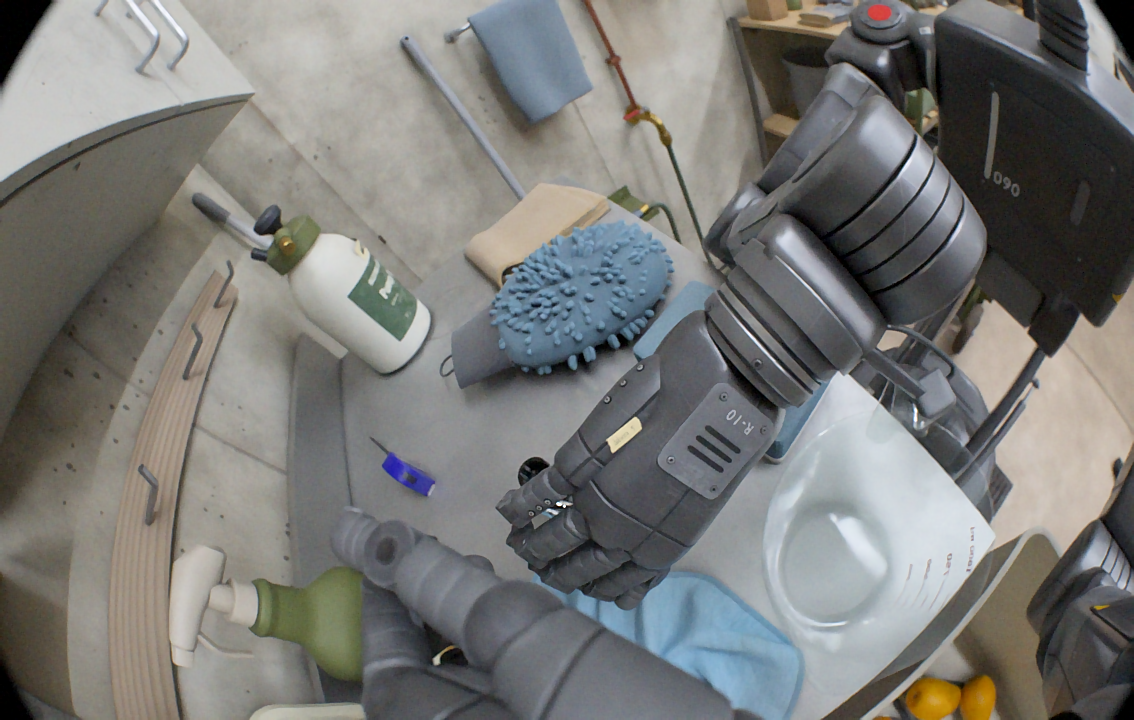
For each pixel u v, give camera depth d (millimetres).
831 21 622
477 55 709
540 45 684
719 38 883
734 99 1056
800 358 124
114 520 162
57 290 114
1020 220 204
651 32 814
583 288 416
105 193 130
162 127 161
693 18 814
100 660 72
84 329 190
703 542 292
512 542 204
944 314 622
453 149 842
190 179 485
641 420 152
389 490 468
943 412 141
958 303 608
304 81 563
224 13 339
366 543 83
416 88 702
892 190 90
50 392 126
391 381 581
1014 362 792
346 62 584
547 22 647
